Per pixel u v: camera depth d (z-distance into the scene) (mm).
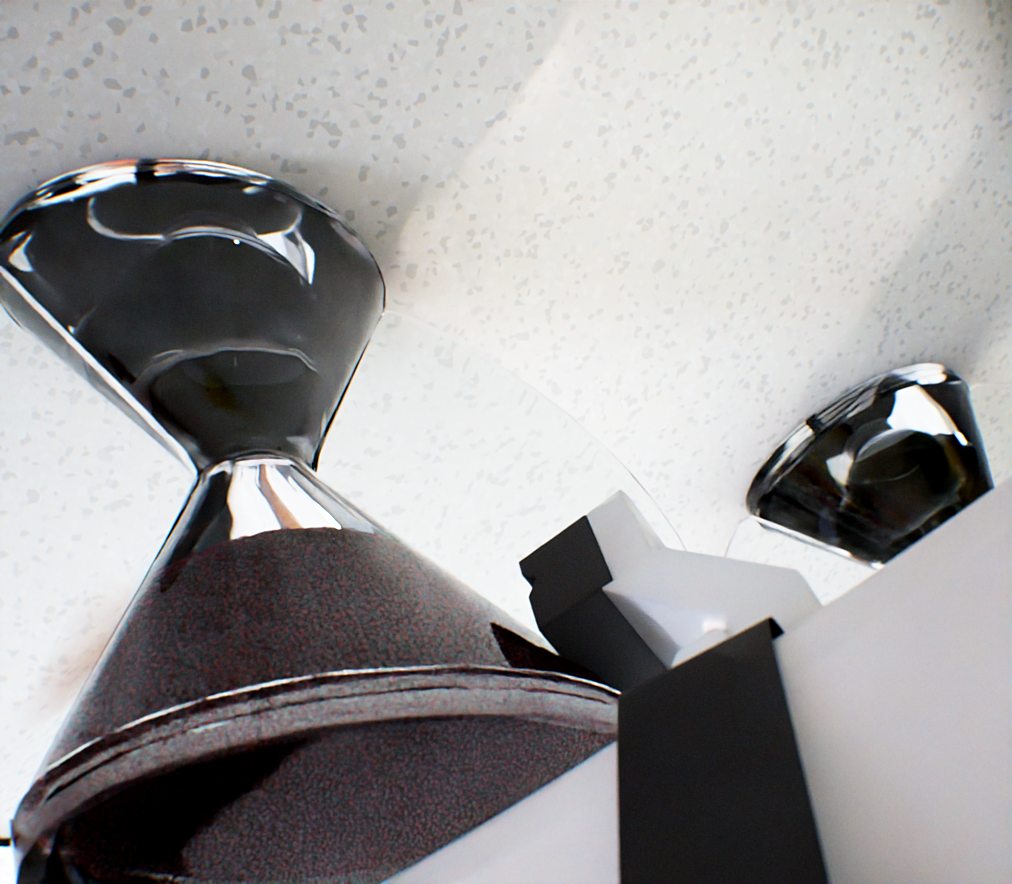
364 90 175
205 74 162
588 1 180
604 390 241
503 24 177
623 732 78
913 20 208
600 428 248
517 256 209
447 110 183
